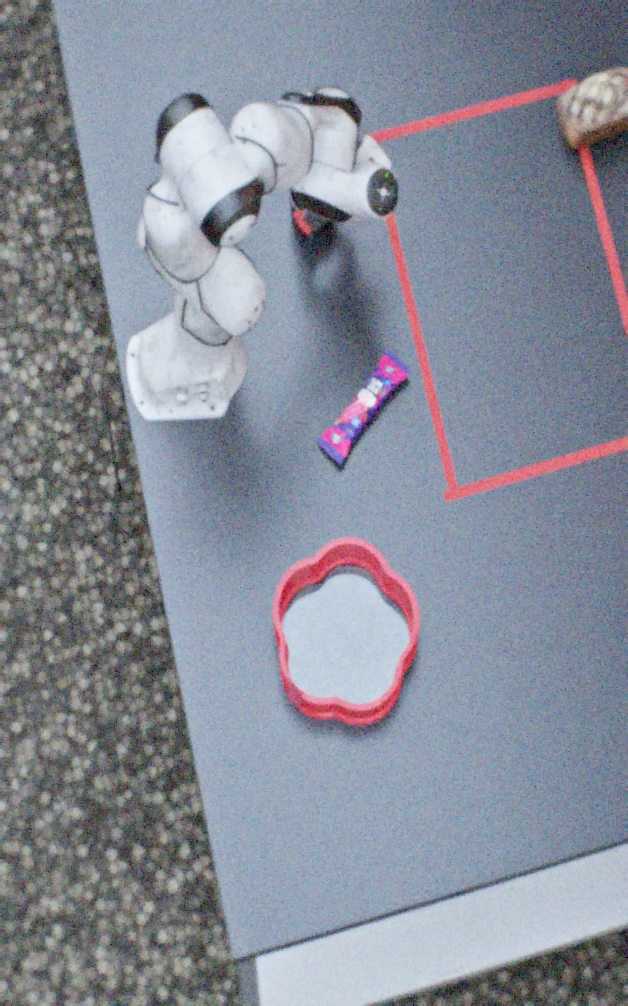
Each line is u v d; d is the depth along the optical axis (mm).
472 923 5324
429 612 4893
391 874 4749
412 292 5080
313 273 5091
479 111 5193
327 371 5032
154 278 5088
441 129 5182
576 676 4858
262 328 5058
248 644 4875
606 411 5010
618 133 5180
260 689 4850
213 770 4805
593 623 4887
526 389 5022
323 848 4763
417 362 5038
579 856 4771
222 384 4949
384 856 4759
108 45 5236
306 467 4976
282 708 4839
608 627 4885
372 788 4796
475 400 5016
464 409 5010
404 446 4988
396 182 4741
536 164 5160
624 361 5039
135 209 5131
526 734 4825
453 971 5295
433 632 4882
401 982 5288
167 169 4417
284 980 5289
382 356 5041
